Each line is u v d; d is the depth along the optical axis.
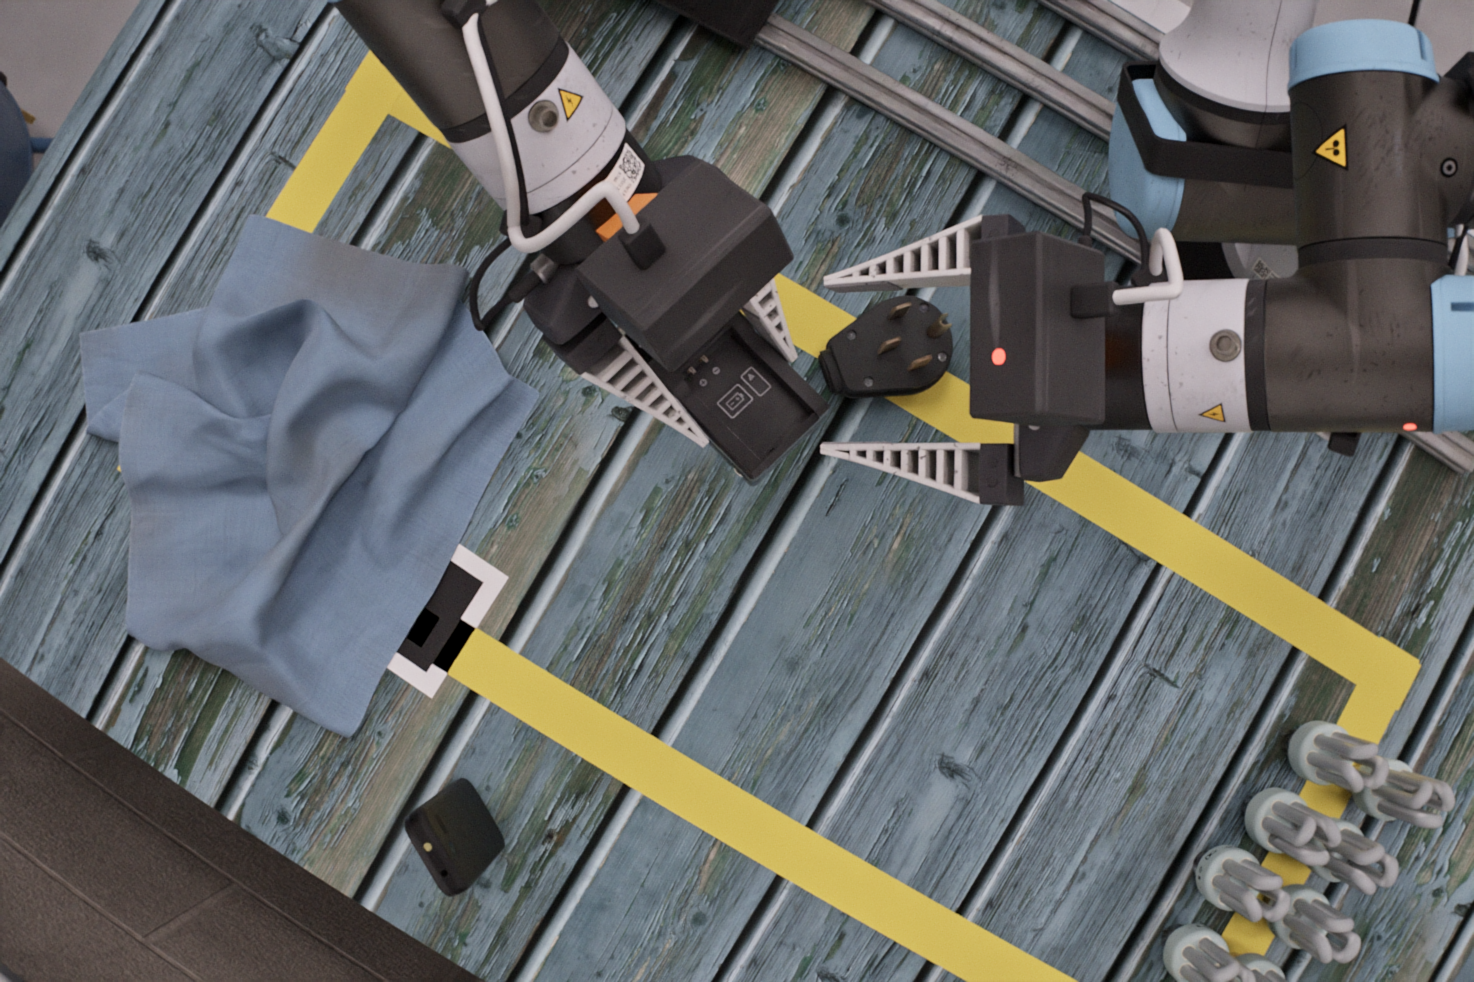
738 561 0.883
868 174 0.898
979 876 0.872
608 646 0.880
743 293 0.503
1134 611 0.882
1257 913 0.755
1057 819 0.874
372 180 0.897
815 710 0.878
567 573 0.883
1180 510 0.886
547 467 0.887
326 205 0.896
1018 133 0.900
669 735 0.877
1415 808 0.764
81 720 1.245
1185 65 0.656
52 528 0.884
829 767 0.876
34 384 0.889
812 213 0.896
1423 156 0.476
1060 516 0.885
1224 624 0.882
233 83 0.901
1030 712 0.878
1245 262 0.846
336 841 0.873
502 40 0.483
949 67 0.902
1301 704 0.879
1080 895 0.872
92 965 0.850
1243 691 0.879
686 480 0.886
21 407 0.888
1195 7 0.649
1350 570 0.884
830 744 0.877
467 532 0.884
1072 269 0.481
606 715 0.878
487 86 0.467
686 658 0.880
